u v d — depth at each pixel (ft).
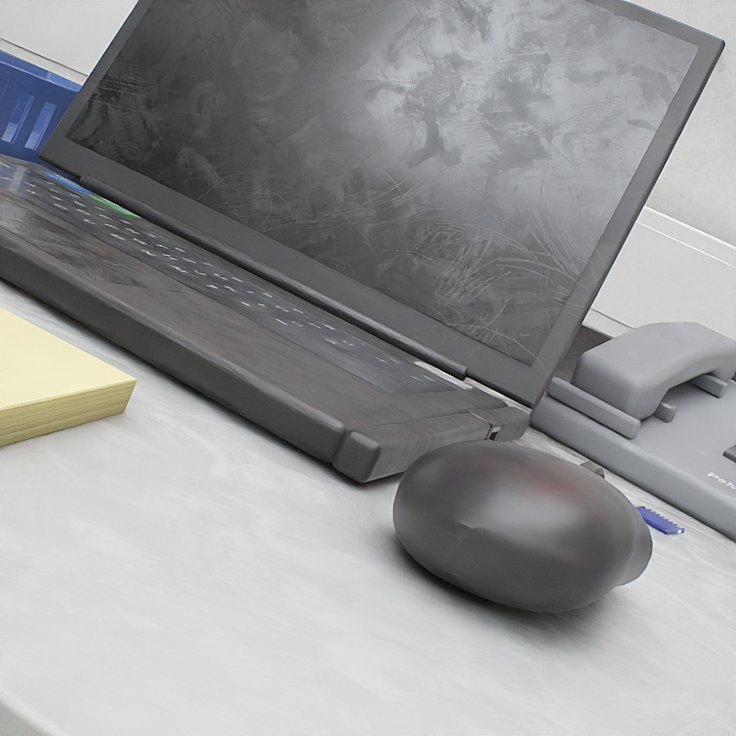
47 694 0.477
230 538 0.781
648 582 1.231
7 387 0.767
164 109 2.065
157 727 0.494
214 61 2.067
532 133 1.881
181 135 2.041
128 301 1.174
